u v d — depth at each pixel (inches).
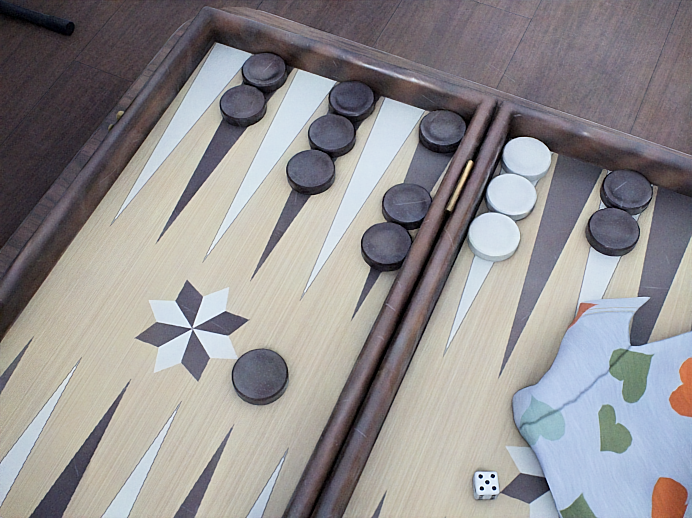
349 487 16.90
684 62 48.10
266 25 23.06
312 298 19.78
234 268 20.22
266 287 19.94
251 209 21.08
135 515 17.26
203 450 17.94
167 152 22.04
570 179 21.42
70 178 21.97
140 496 17.46
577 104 46.60
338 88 22.66
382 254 20.04
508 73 47.83
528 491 17.40
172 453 17.92
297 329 19.37
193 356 19.06
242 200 21.23
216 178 21.59
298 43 22.78
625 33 49.32
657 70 47.81
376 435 18.01
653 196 21.12
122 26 50.16
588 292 19.76
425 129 21.91
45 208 21.49
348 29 49.77
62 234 20.22
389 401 18.11
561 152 21.80
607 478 17.03
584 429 17.10
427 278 18.94
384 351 18.44
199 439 18.07
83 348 19.20
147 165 21.83
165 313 19.63
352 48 24.19
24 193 44.03
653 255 20.25
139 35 49.76
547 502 17.28
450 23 49.91
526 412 17.43
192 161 21.88
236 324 19.46
